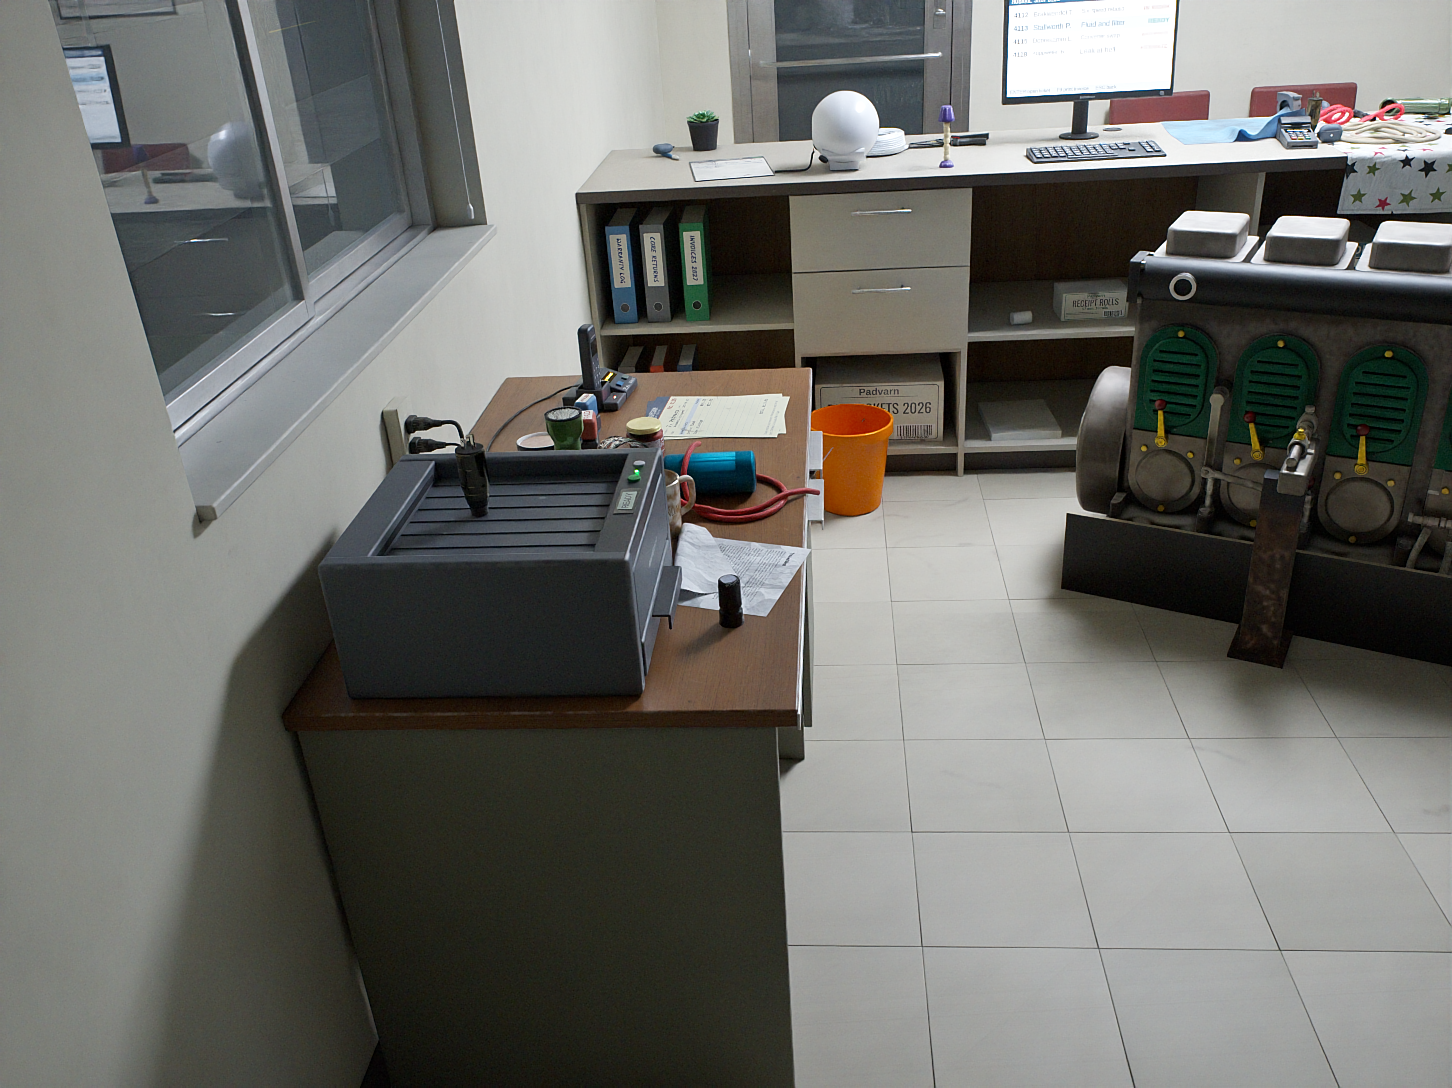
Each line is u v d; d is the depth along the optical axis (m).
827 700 2.897
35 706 1.154
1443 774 2.540
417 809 1.711
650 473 1.759
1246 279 2.805
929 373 3.935
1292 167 3.421
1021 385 4.353
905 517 3.717
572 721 1.611
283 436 1.631
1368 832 2.402
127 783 1.298
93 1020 1.233
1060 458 3.951
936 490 3.871
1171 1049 1.986
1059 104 5.393
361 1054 1.902
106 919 1.257
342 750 1.672
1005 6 3.676
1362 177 3.415
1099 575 3.216
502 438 2.459
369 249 2.400
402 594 1.574
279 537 1.657
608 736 1.631
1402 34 5.179
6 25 1.135
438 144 2.607
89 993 1.228
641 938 1.795
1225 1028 2.016
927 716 2.819
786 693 1.614
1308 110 3.655
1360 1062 1.946
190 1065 1.412
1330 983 2.085
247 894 1.551
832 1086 1.961
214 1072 1.464
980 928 2.238
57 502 1.191
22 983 1.129
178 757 1.397
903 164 3.664
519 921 1.796
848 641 3.120
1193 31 5.225
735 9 5.297
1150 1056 1.977
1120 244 4.149
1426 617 2.852
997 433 3.925
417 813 1.714
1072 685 2.893
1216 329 2.935
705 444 2.371
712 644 1.731
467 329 2.517
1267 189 4.036
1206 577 3.074
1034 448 3.893
